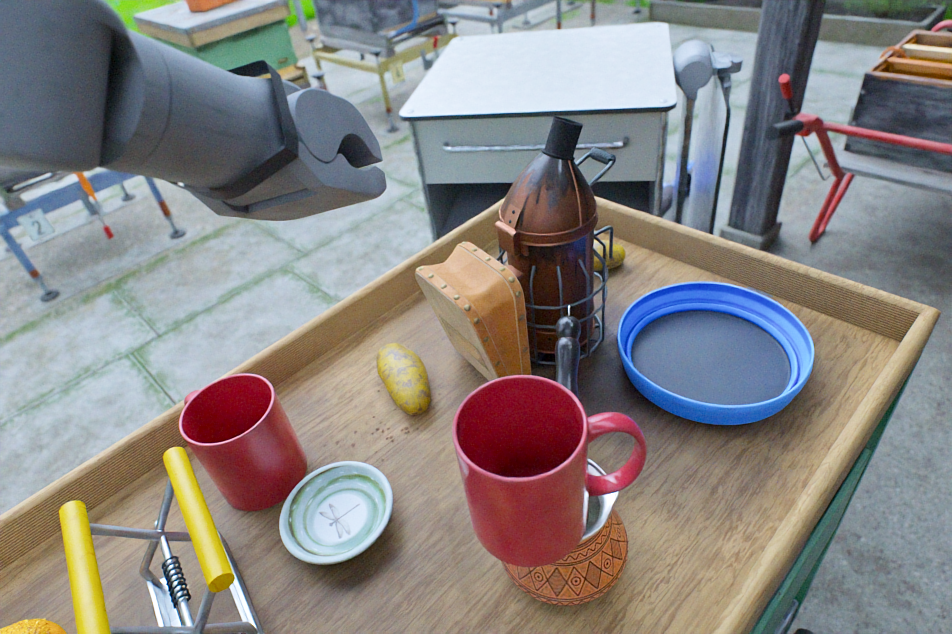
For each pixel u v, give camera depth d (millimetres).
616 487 411
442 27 3166
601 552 429
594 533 406
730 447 538
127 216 2824
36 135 222
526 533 365
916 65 1746
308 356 686
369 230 2453
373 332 722
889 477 1345
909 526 1255
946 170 1714
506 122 1016
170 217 2545
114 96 264
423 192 1132
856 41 3333
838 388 573
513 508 349
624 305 703
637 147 998
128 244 2614
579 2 4667
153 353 2014
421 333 710
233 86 313
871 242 1990
